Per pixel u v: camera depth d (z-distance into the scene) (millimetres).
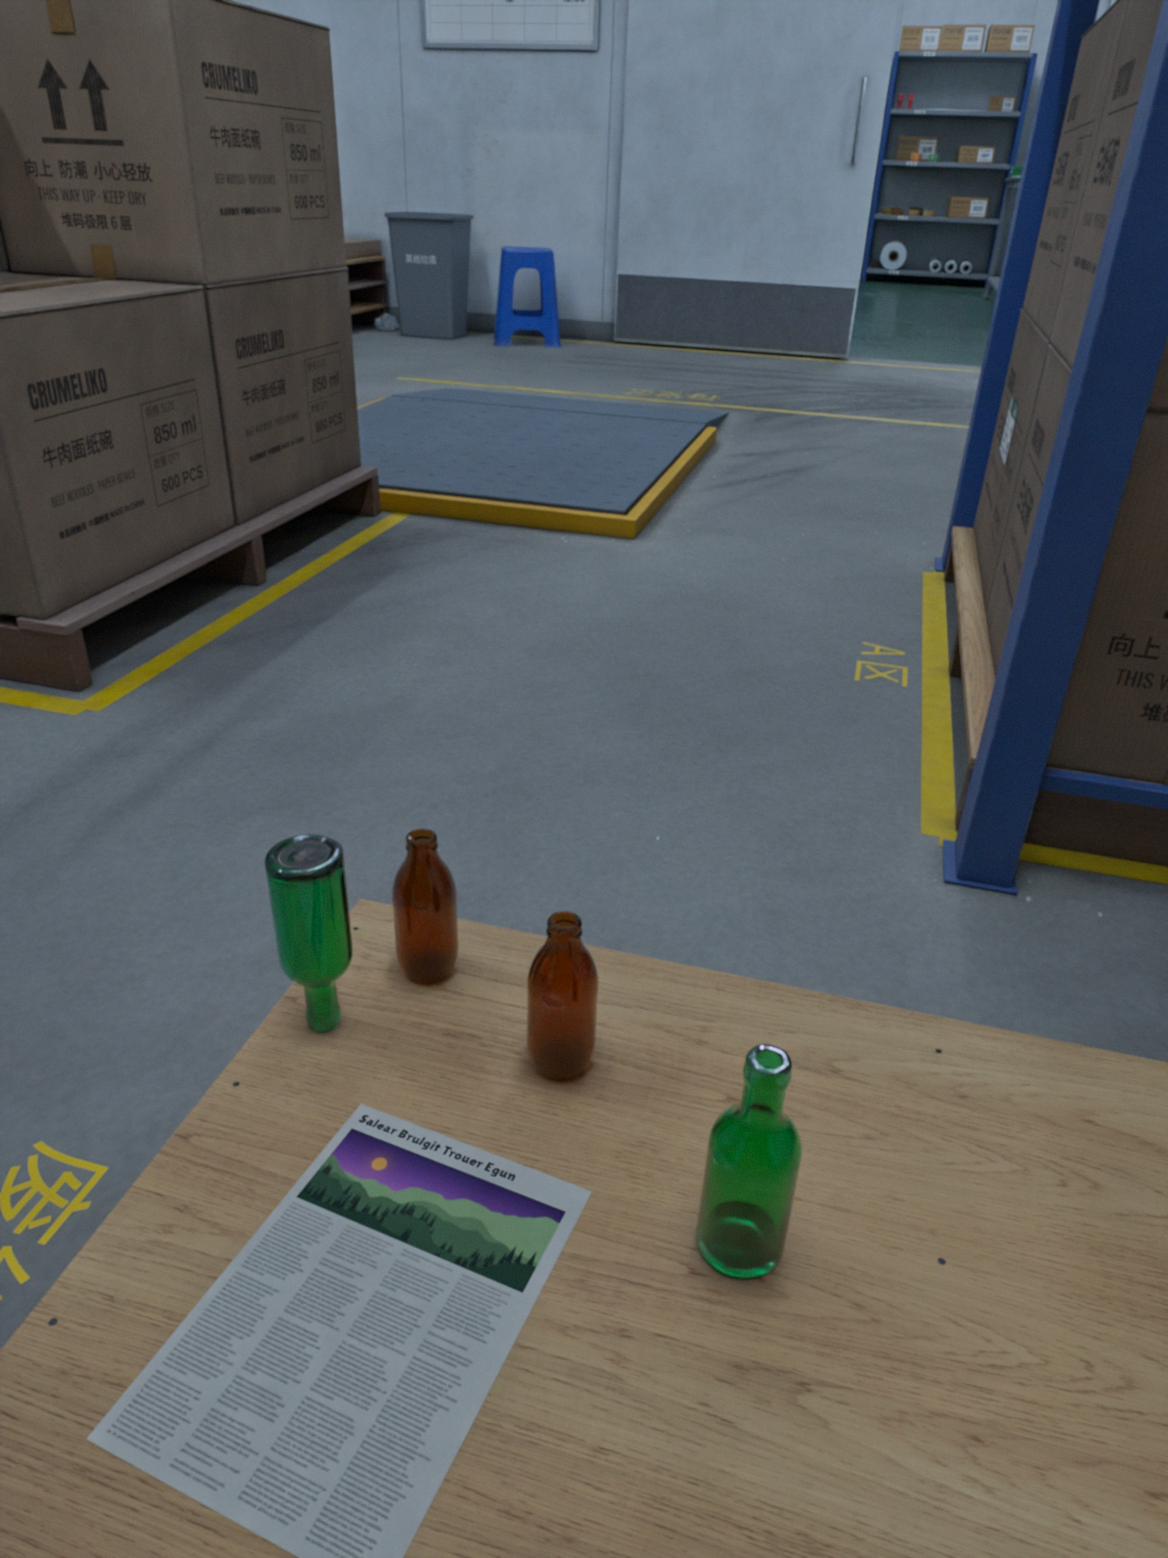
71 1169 966
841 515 2972
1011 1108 906
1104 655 1356
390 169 5816
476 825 1498
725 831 1507
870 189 5208
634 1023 981
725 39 5077
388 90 5632
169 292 1943
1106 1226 805
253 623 2125
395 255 5621
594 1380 689
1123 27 1502
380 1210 795
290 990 1004
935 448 3783
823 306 5507
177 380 2007
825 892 1385
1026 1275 767
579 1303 735
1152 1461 657
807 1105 901
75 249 2081
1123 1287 761
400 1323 718
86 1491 621
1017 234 2202
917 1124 887
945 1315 737
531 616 2212
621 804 1562
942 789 1633
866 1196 822
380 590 2316
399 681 1909
